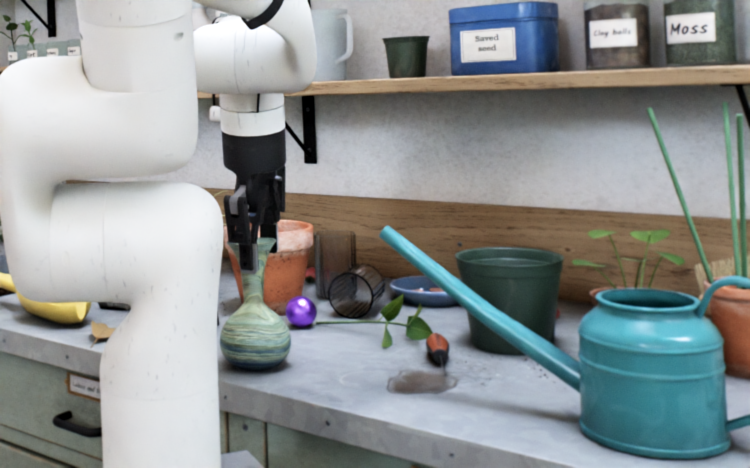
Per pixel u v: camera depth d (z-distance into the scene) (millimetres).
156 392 711
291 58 949
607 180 1388
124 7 651
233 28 999
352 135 1684
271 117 1074
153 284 715
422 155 1591
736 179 1274
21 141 686
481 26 1358
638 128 1357
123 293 728
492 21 1345
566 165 1428
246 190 1084
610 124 1383
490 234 1486
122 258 714
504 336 953
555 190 1440
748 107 1169
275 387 1056
